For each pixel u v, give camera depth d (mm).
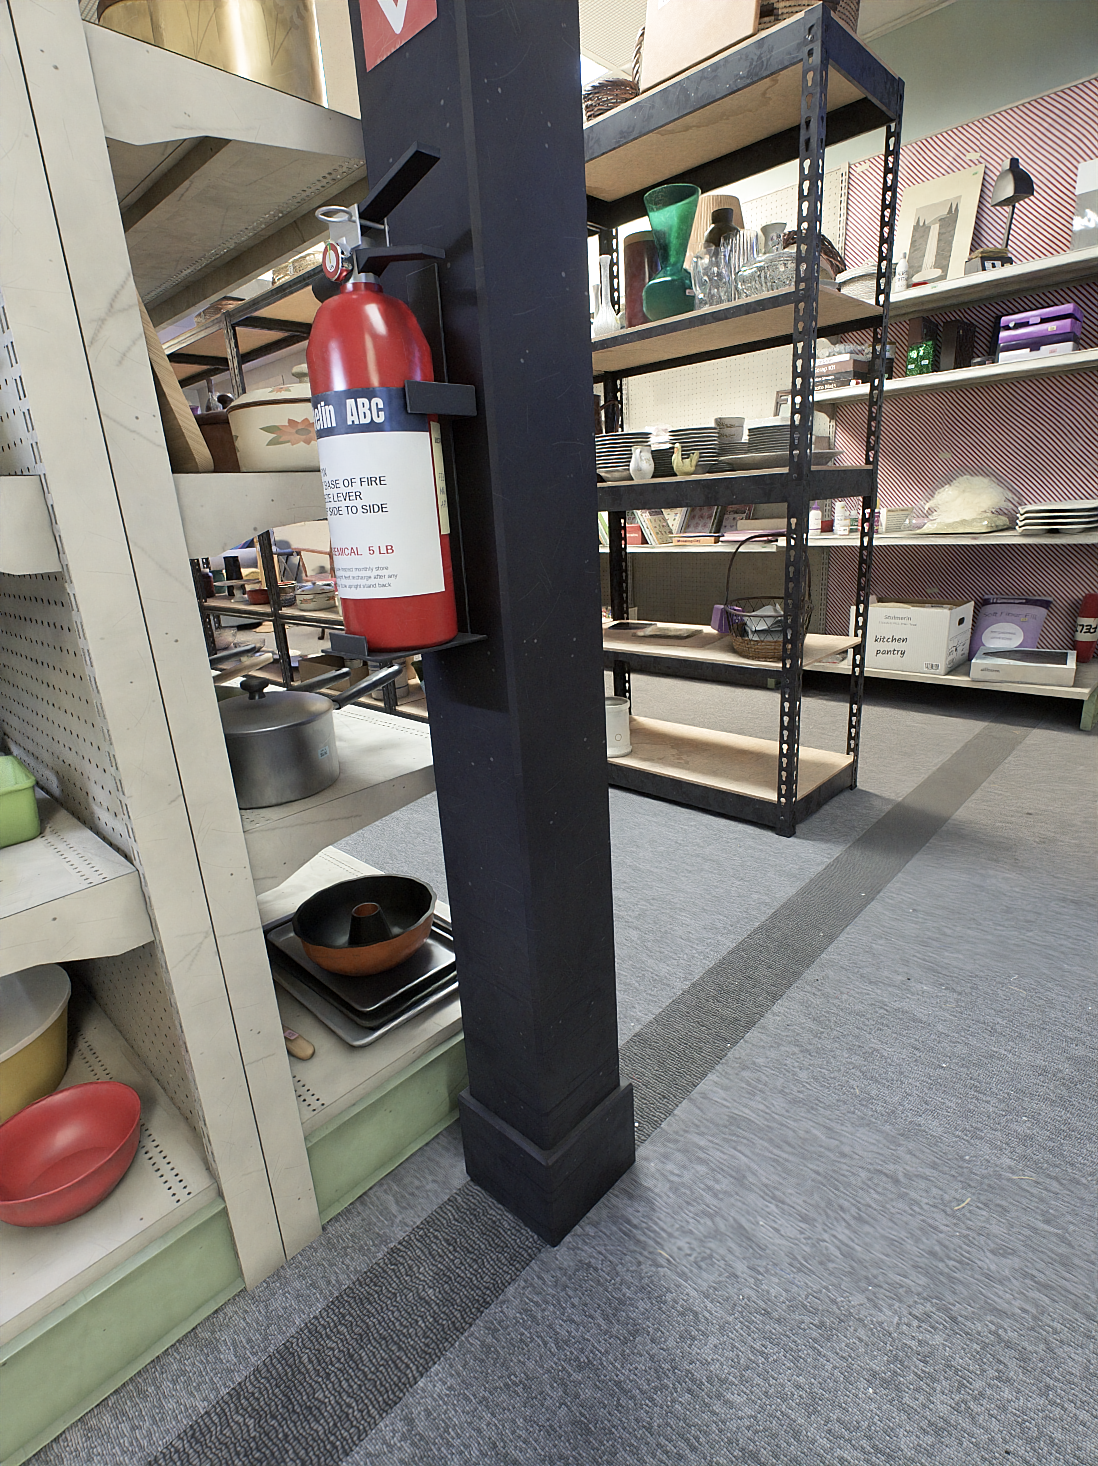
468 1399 779
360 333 592
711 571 4129
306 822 881
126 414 658
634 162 2084
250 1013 843
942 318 3077
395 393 609
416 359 617
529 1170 919
